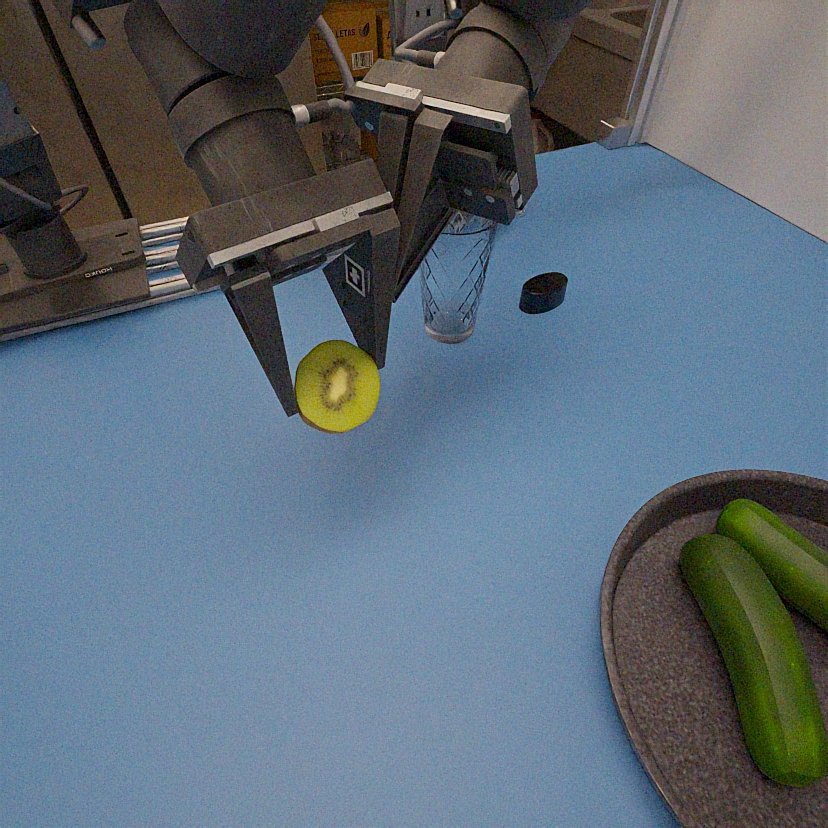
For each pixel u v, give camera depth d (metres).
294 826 0.300
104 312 0.605
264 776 0.316
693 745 0.321
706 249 0.688
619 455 0.470
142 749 0.326
